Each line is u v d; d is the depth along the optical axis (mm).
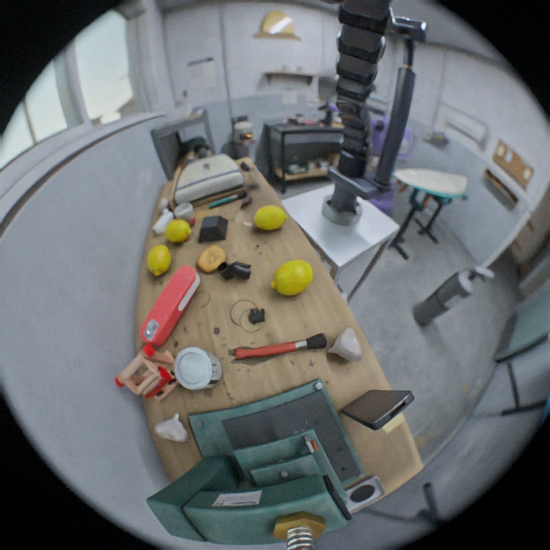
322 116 1936
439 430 547
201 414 230
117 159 352
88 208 235
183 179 632
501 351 640
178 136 1253
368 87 159
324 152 2475
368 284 1412
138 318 362
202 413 233
